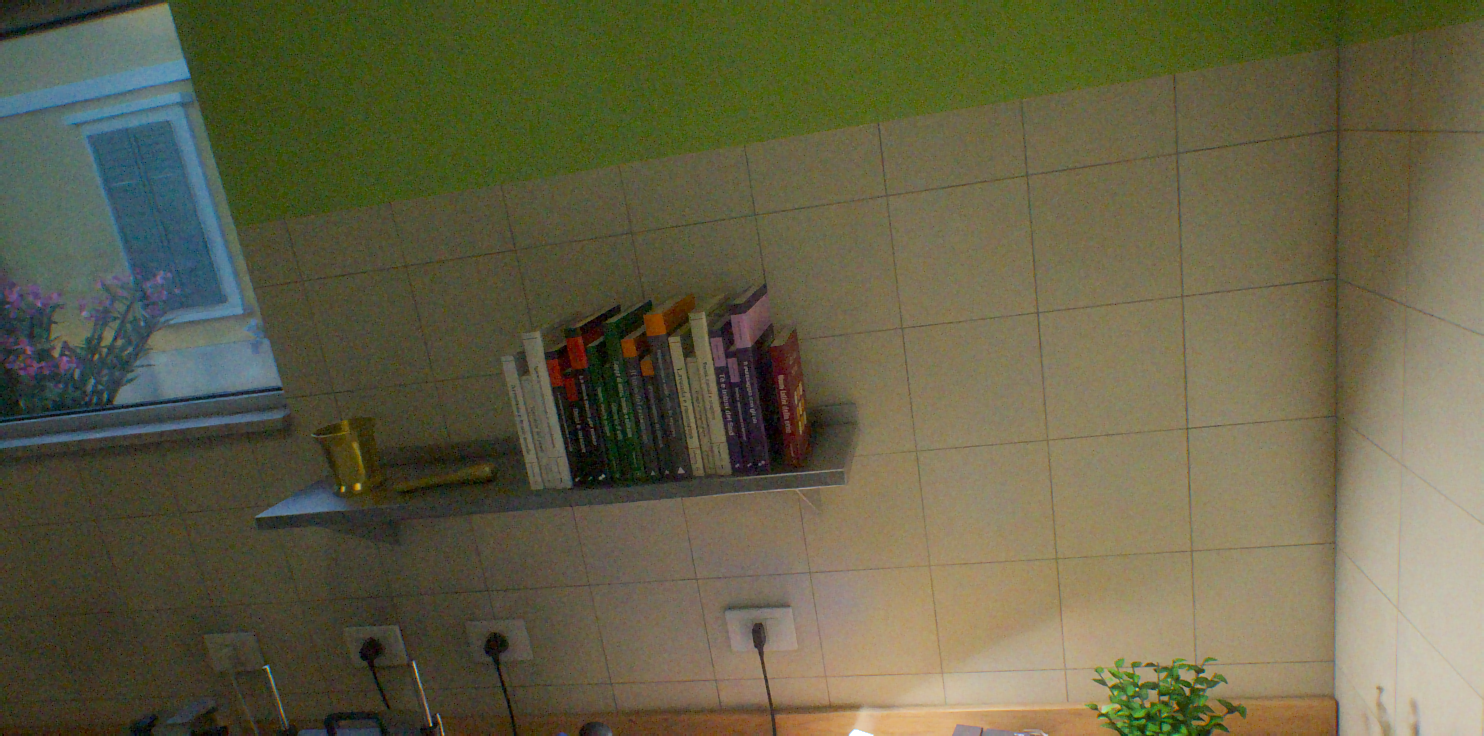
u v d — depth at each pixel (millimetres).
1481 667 1000
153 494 1771
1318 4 1189
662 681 1673
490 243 1496
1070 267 1338
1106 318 1348
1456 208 959
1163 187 1284
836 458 1303
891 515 1498
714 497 1549
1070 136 1288
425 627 1738
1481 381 944
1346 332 1262
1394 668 1217
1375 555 1241
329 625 1780
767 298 1389
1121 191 1296
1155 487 1405
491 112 1434
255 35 1471
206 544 1781
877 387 1442
